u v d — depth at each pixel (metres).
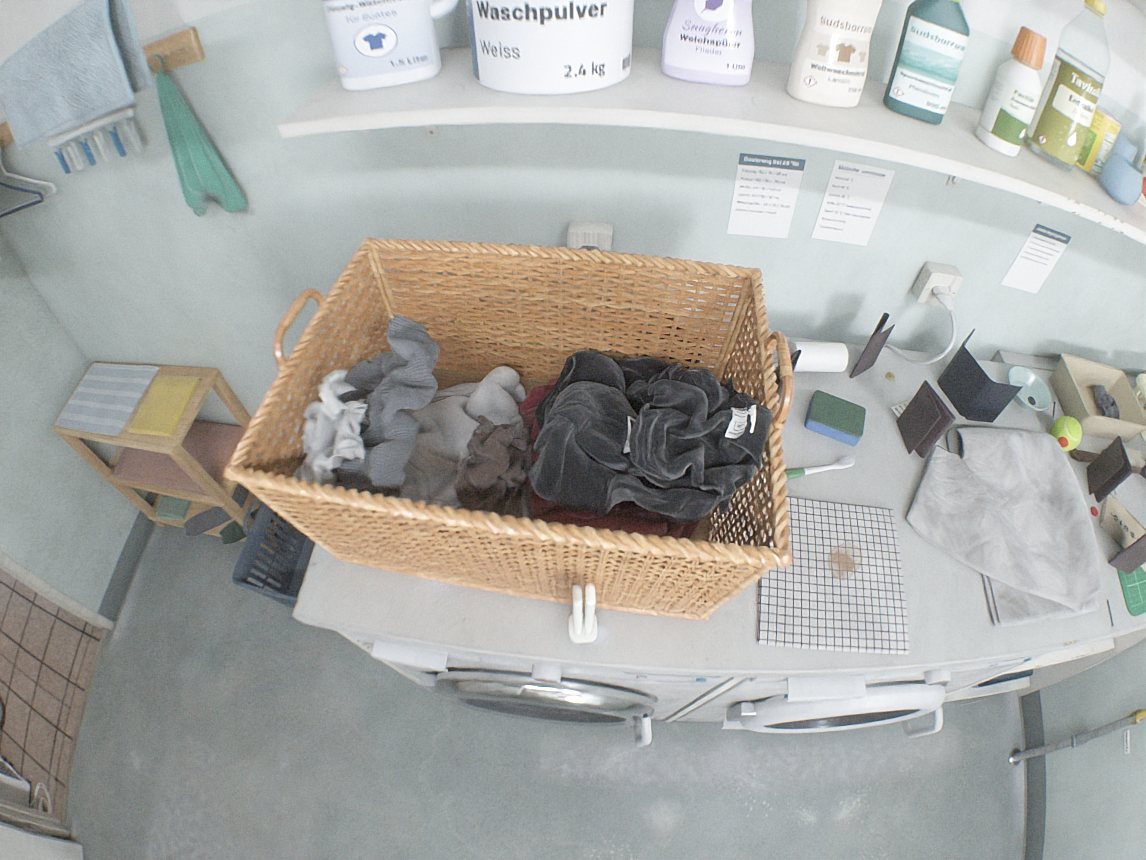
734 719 0.965
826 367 0.869
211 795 1.121
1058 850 0.737
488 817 1.165
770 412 0.496
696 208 0.815
